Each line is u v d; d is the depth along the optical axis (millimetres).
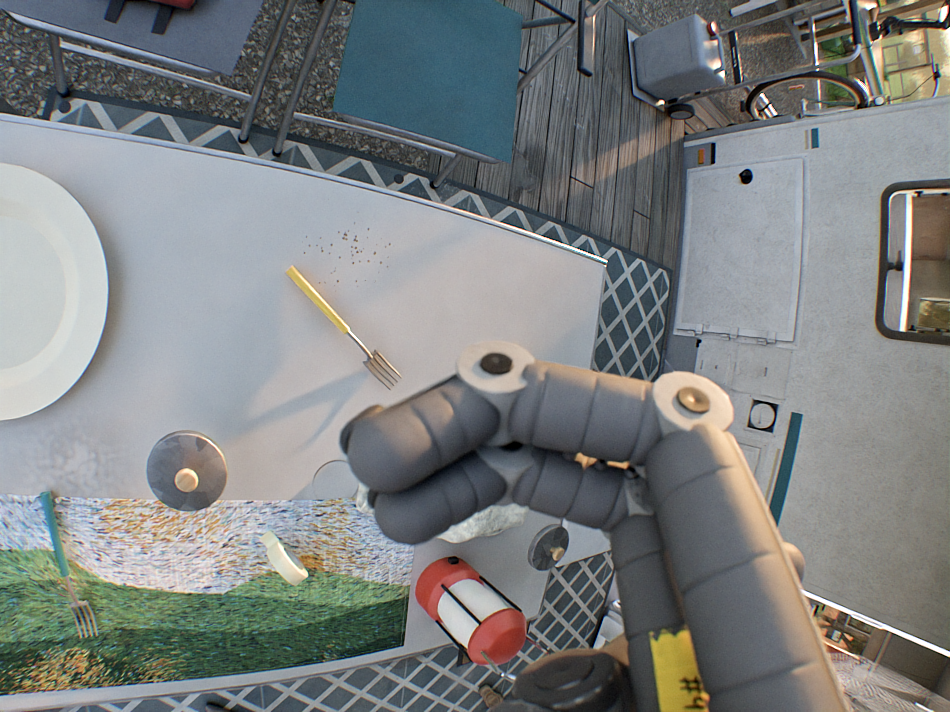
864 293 1323
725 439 64
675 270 2088
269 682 489
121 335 363
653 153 1890
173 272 385
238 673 463
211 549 437
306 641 516
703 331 1967
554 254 662
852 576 1240
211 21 533
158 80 814
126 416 374
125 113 787
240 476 452
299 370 478
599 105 1651
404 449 67
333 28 1030
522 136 1454
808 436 1492
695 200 2003
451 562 602
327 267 479
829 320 1448
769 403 1672
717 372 1882
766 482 1626
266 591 479
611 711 60
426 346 564
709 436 64
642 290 1935
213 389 425
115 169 332
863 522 1247
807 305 1532
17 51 611
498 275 610
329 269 480
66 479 340
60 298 319
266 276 442
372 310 517
